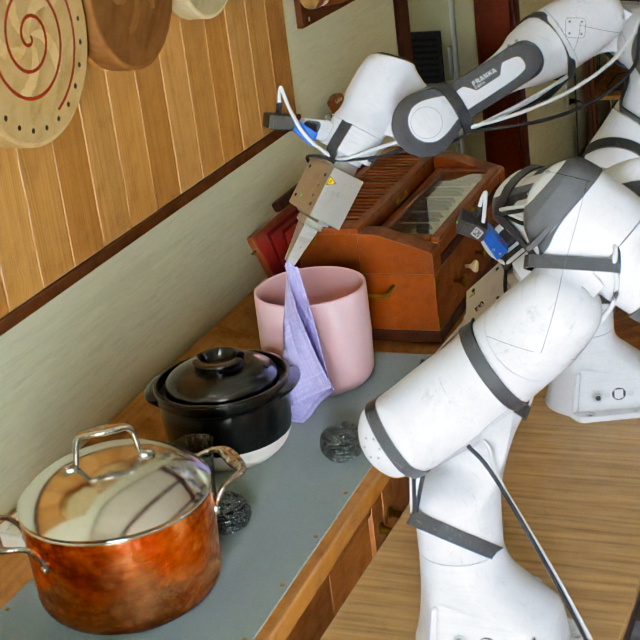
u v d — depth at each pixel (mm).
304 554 1951
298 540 1989
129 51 2348
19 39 2040
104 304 2436
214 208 2832
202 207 2782
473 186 2977
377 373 2507
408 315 2599
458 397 1596
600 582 1908
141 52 2386
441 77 5308
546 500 2134
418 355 2563
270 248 2689
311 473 2176
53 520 1759
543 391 2498
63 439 2321
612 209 1475
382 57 2169
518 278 2013
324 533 1999
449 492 1719
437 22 5320
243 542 2001
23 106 2054
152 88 2544
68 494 1780
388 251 2565
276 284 2497
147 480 1790
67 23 2159
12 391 2180
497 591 1738
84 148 2330
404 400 1630
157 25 2438
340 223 2169
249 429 2167
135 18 2366
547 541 2023
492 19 5084
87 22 2247
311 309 2333
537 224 1496
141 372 2564
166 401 2173
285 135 3163
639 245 1470
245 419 2159
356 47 3580
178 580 1789
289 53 3175
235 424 2156
